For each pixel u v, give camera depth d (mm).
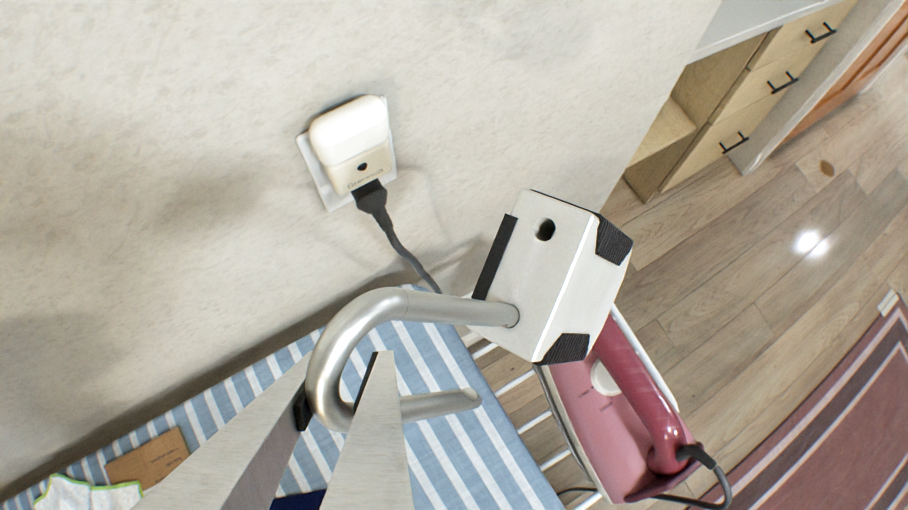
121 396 505
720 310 1526
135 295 370
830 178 1748
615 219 1618
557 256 172
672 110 1253
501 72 406
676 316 1512
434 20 312
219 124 283
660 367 1452
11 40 150
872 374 1457
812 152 1787
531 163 604
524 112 486
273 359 554
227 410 529
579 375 506
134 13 187
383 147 352
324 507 70
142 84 223
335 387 111
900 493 1296
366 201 390
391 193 482
